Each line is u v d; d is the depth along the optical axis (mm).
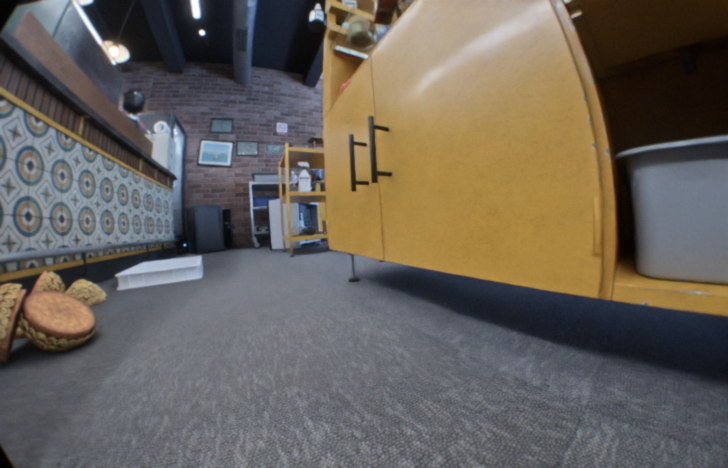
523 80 183
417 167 349
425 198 341
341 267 1054
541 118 178
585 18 143
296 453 142
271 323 428
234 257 1689
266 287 723
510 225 225
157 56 1862
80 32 353
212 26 1765
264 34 2144
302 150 1586
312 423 179
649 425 93
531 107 184
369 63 446
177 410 164
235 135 2714
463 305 476
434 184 321
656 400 111
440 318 422
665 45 123
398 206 404
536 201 196
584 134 146
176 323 391
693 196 96
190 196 2436
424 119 322
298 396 219
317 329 403
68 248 480
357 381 249
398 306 508
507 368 240
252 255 1783
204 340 333
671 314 230
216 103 2516
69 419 89
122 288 620
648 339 201
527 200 205
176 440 127
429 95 305
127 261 1003
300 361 294
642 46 145
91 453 72
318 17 664
